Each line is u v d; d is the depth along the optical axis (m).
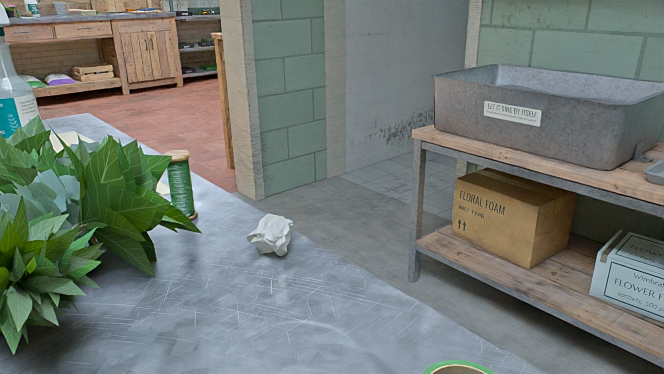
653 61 1.675
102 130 1.011
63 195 0.450
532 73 1.929
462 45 3.791
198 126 4.511
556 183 1.491
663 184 1.319
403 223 2.615
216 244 0.555
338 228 2.572
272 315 0.434
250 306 0.447
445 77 1.839
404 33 3.341
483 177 1.950
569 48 1.873
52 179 0.447
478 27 2.128
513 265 1.813
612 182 1.358
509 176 1.956
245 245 0.552
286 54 2.774
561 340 1.743
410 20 3.344
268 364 0.378
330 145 3.174
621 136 1.387
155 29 5.886
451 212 2.733
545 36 1.930
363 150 3.398
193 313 0.438
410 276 2.092
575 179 1.435
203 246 0.552
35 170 0.463
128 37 5.696
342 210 2.777
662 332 1.456
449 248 1.936
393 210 2.768
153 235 0.578
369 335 0.407
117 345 0.400
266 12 2.619
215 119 4.739
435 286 2.065
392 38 3.281
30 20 5.035
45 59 5.824
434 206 2.812
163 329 0.418
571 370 1.607
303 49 2.840
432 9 3.457
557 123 1.485
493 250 1.889
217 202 0.664
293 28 2.757
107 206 0.443
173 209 0.491
